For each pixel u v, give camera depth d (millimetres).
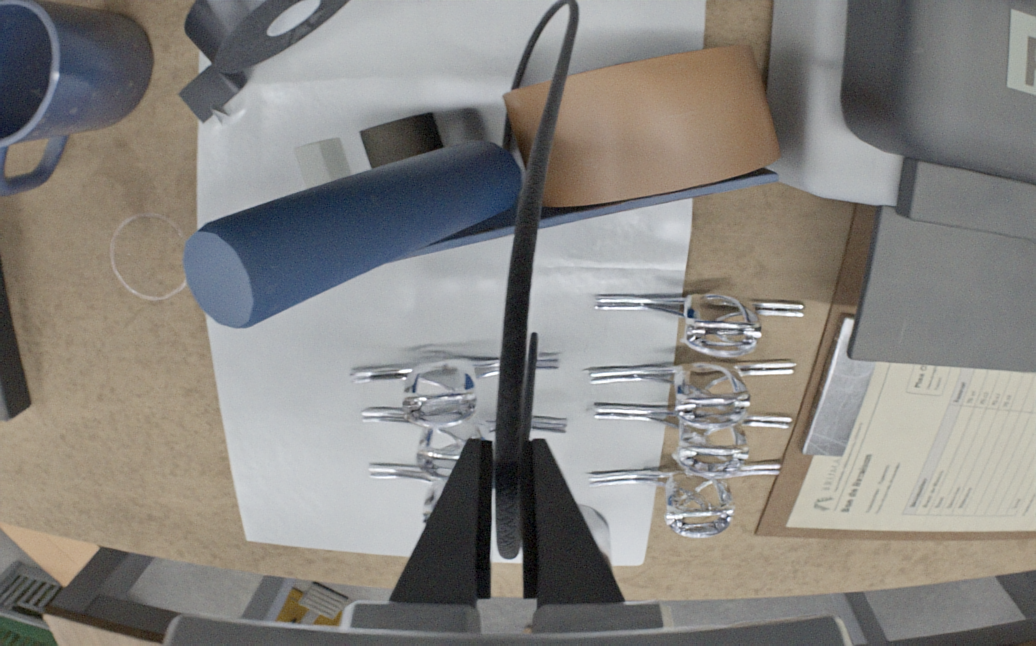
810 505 408
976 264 281
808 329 376
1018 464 395
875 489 403
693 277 370
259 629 59
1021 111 178
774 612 1524
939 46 177
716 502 415
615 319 378
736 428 355
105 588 583
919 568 430
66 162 362
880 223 279
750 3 321
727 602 1515
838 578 433
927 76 182
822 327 375
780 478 403
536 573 95
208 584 1576
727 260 366
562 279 372
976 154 189
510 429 111
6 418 388
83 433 423
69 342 400
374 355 391
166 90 347
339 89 343
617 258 367
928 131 189
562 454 406
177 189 365
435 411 400
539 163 145
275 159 357
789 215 356
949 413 384
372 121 349
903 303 289
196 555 450
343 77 341
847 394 373
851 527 413
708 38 328
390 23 331
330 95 344
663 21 326
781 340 379
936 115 185
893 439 391
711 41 329
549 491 109
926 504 407
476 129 348
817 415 378
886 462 397
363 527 431
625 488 412
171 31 335
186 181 364
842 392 373
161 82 345
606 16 326
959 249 279
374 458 413
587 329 380
